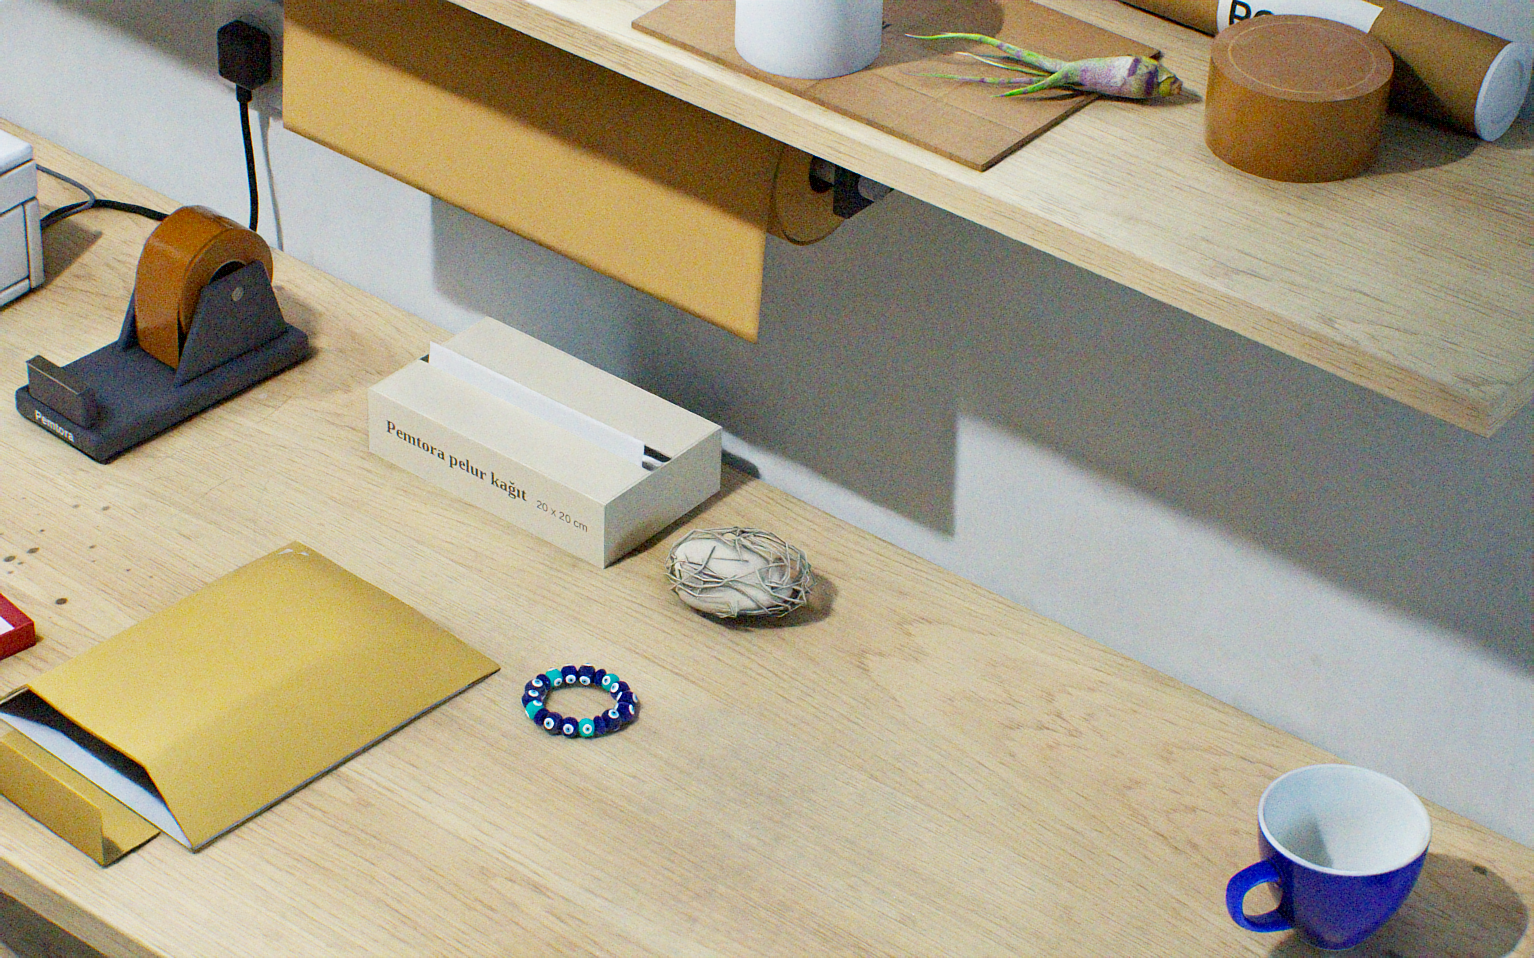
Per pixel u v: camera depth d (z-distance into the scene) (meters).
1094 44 2.185
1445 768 2.379
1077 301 2.409
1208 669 2.469
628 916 2.279
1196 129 2.118
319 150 2.808
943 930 2.278
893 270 2.497
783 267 2.559
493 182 2.478
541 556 2.570
